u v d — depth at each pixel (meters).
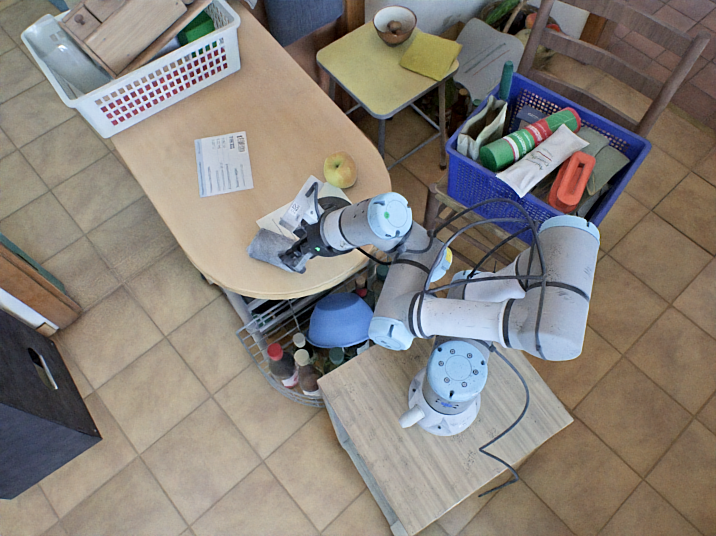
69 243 1.942
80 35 1.063
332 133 1.172
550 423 0.981
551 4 1.289
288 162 1.139
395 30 1.627
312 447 1.628
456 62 1.629
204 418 1.668
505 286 0.766
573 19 2.215
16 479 1.486
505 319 0.659
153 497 1.571
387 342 0.757
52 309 1.701
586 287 0.651
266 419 1.665
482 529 1.527
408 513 0.918
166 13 1.128
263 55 1.275
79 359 1.754
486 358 0.857
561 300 0.633
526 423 0.981
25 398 1.307
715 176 2.045
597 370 1.724
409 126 2.163
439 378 0.810
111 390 1.709
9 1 2.506
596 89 2.240
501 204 1.336
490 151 1.251
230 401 1.690
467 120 1.325
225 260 1.039
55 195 2.034
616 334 1.776
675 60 2.307
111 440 1.642
